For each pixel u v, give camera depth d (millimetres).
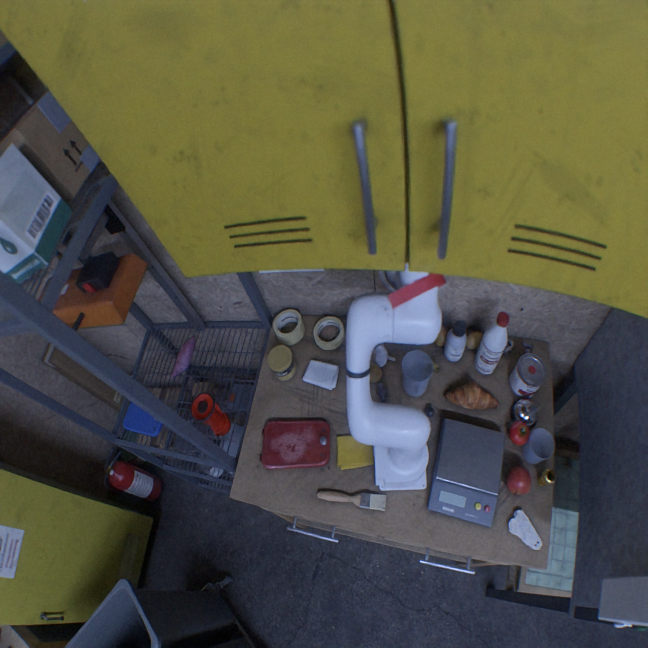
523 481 674
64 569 1475
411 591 1524
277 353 1024
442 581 1479
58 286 439
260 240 493
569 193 232
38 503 1315
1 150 402
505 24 126
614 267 265
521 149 225
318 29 201
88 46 231
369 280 872
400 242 412
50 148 433
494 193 288
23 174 382
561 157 205
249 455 1042
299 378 1049
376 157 312
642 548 393
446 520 783
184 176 406
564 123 172
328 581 1692
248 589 1837
